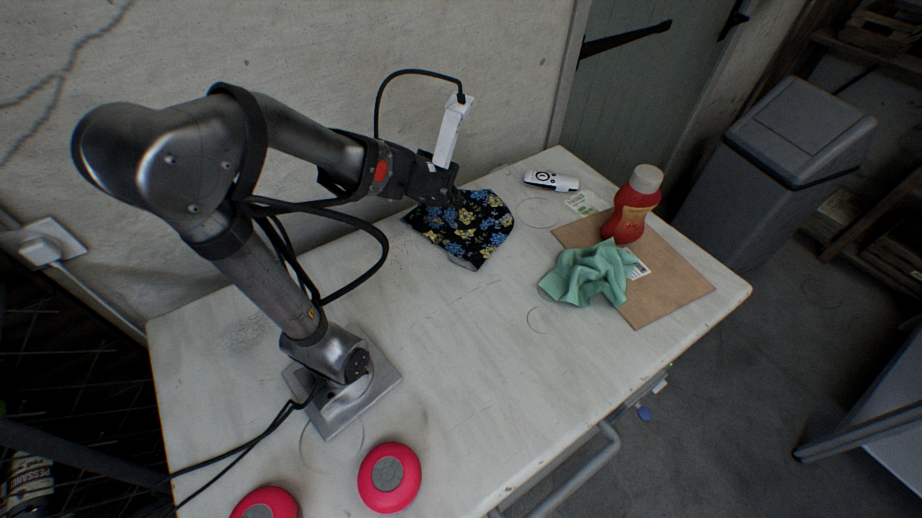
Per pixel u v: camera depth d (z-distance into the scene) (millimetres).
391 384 621
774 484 1301
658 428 1416
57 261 622
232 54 598
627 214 758
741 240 1607
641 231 801
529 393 627
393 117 839
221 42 580
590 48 1044
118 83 542
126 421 907
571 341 687
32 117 512
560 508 1251
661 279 774
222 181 270
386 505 484
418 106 858
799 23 1701
